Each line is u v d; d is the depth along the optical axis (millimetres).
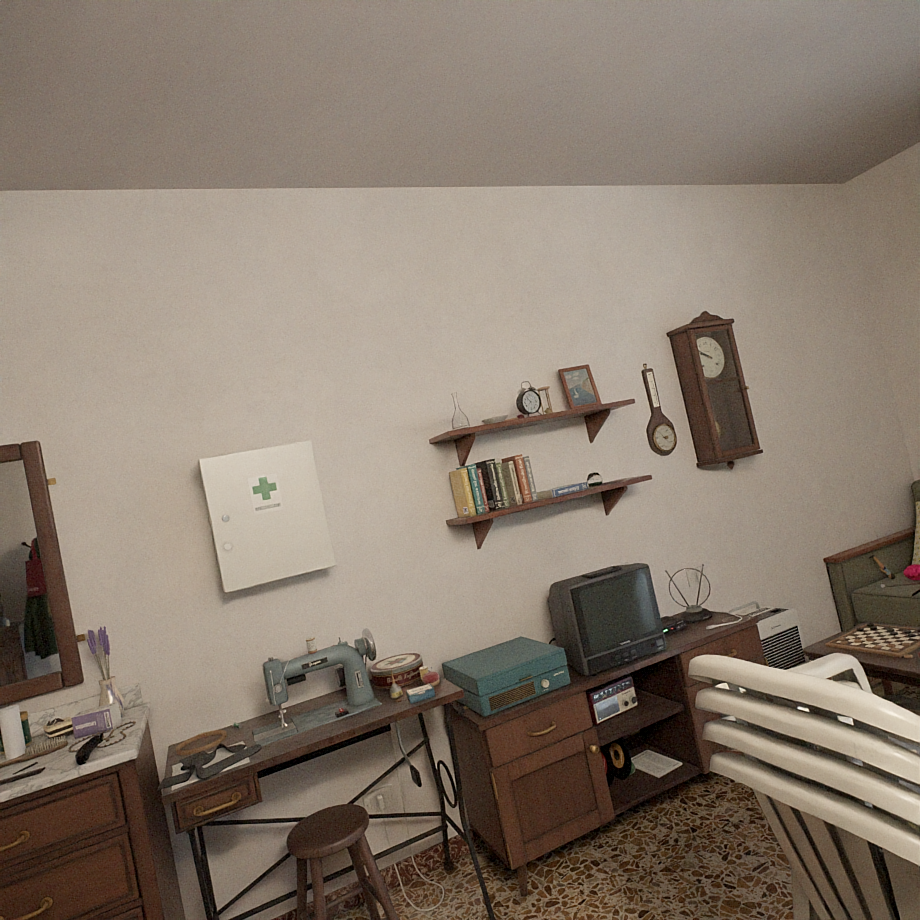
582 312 2993
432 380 2660
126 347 2231
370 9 1692
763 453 3329
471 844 2111
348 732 1911
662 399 3115
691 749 2478
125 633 2128
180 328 2306
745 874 2039
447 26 1815
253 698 2255
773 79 2475
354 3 1660
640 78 2277
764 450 3334
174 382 2277
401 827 2399
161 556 2196
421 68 1972
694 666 1252
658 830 2365
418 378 2637
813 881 1210
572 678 2362
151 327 2269
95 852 1600
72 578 2089
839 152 3341
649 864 2185
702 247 3334
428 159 2527
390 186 2681
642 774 2498
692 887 2031
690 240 3308
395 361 2607
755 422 3333
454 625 2572
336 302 2541
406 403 2604
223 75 1821
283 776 2263
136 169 2183
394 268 2654
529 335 2867
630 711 2515
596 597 2351
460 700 2316
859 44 2357
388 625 2469
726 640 2549
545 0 1794
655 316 3159
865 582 3372
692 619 2733
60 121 1868
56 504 2096
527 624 2696
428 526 2579
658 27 2016
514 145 2560
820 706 989
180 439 2263
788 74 2462
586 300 3010
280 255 2477
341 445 2481
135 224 2289
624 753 2462
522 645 2439
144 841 1641
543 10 1832
